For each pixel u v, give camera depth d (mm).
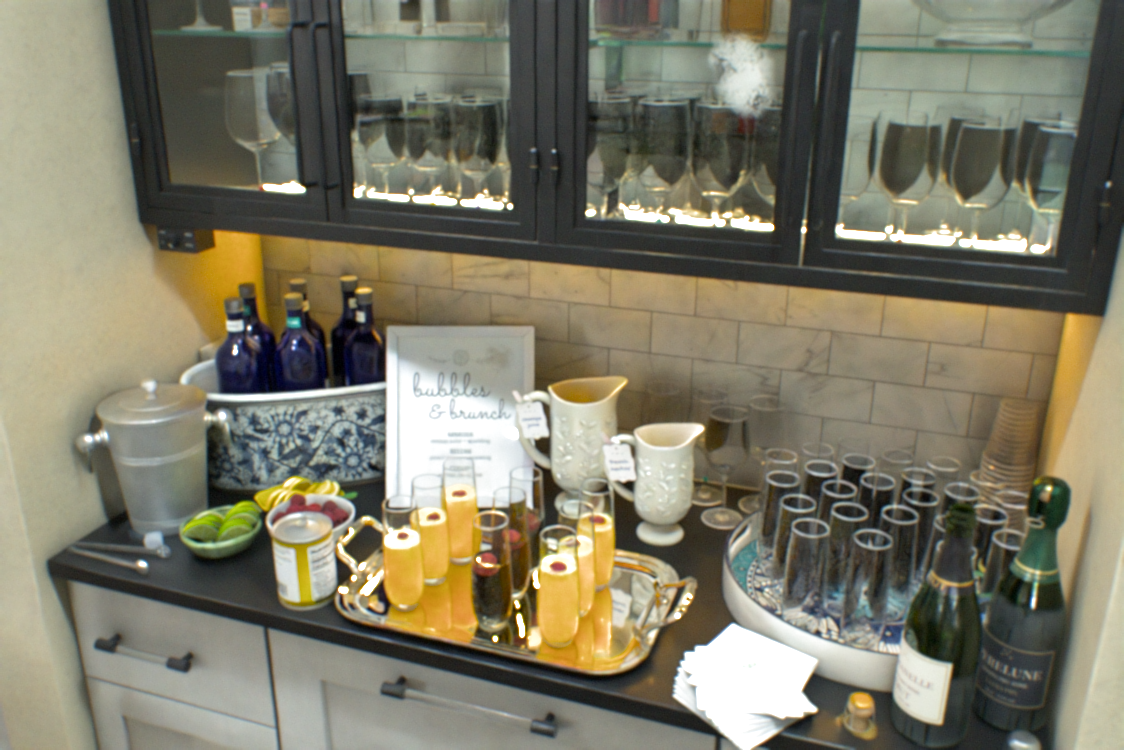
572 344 1861
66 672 1676
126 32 1582
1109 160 1181
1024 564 1188
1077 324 1437
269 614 1472
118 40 1592
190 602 1521
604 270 1791
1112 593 1018
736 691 1269
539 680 1341
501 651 1360
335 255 1972
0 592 1629
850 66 1248
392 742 1518
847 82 1255
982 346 1614
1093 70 1161
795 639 1349
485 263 1866
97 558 1599
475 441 1767
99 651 1671
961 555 1147
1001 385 1624
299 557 1444
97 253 1625
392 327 1761
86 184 1586
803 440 1770
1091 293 1236
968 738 1232
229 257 1938
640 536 1667
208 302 1896
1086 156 1193
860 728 1238
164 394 1655
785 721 1248
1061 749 1157
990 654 1227
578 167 1410
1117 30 1136
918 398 1677
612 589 1524
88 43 1554
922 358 1652
